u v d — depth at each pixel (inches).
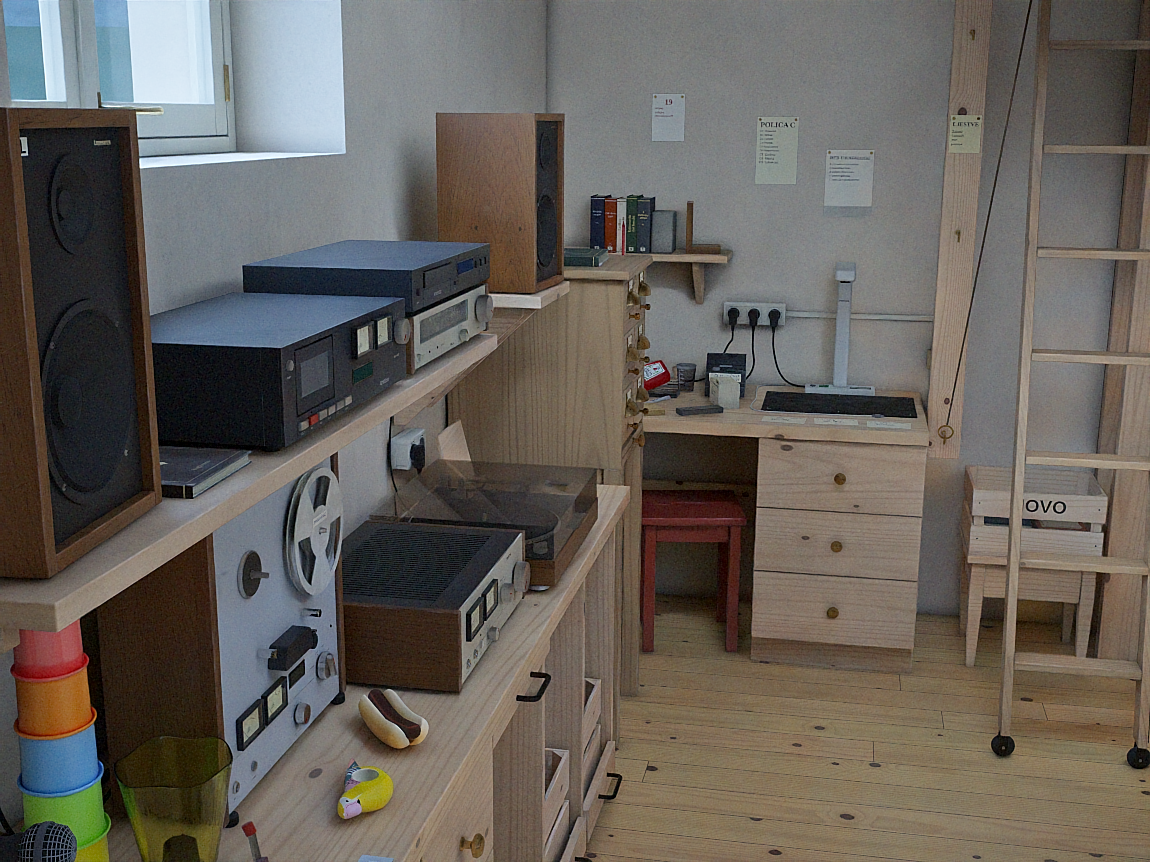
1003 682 137.68
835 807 128.60
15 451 42.63
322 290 77.09
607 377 131.54
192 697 64.20
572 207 175.99
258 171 90.21
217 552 63.74
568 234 176.89
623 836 123.19
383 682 82.01
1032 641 169.66
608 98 171.92
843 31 164.52
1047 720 147.45
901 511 152.89
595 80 171.73
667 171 172.52
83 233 46.14
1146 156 149.95
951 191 154.03
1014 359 169.24
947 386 159.04
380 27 111.77
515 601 94.59
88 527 46.91
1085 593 156.59
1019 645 168.34
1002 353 169.36
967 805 129.13
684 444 180.18
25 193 42.24
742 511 163.89
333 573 76.60
